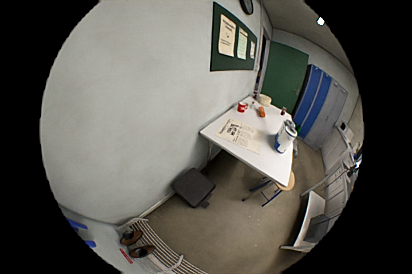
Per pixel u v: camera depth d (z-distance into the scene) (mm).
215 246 523
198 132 799
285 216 628
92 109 191
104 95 213
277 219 639
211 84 637
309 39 575
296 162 1258
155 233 586
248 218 753
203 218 798
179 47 337
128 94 289
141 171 500
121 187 403
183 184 722
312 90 1061
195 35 346
